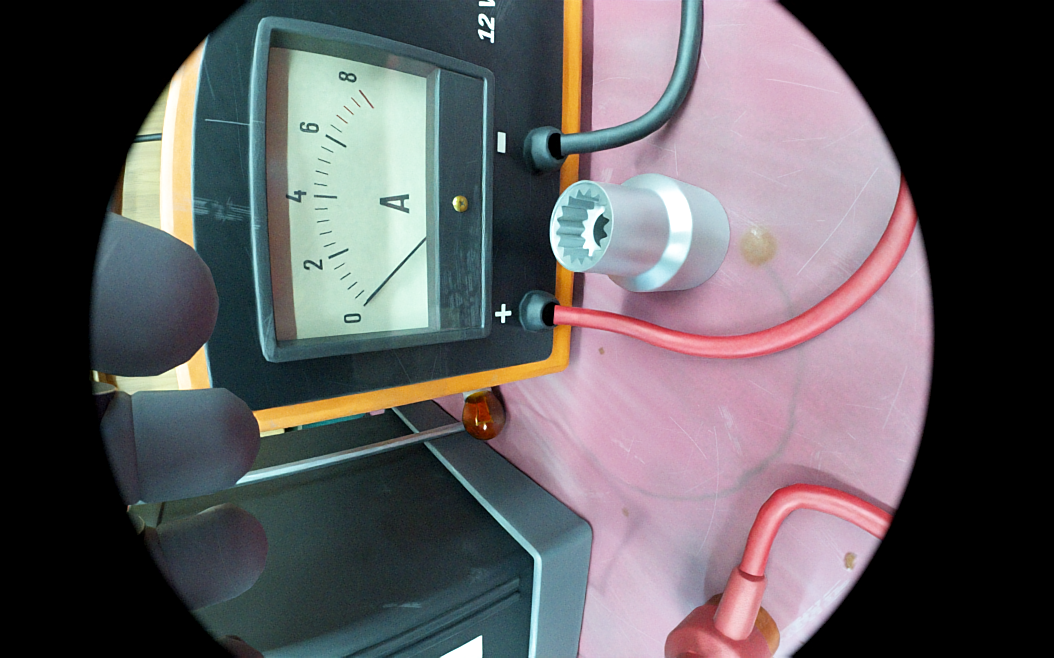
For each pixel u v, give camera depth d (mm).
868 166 66
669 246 85
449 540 148
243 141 69
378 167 86
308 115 75
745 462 96
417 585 125
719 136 93
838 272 74
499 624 139
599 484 143
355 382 93
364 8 77
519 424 185
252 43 66
